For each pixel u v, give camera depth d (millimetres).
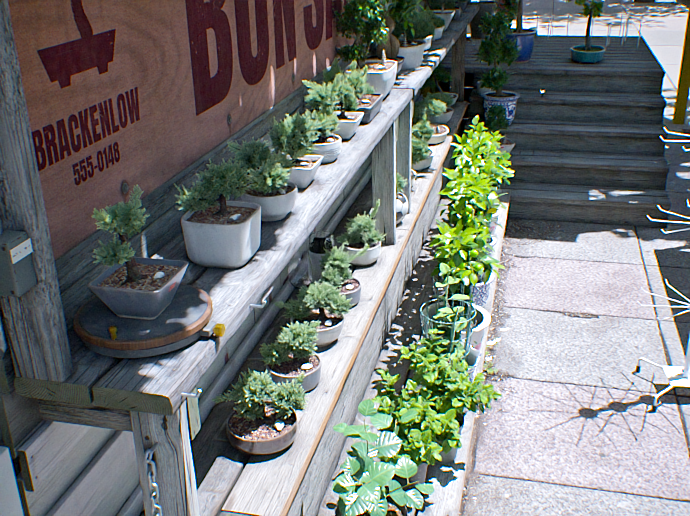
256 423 2029
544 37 6986
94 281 1394
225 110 2098
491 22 5149
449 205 3337
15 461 1427
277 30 2455
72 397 1312
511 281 4251
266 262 1735
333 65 3124
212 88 2005
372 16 3061
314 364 2285
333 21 3088
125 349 1342
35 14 1291
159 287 1384
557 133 5300
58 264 1401
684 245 4648
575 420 3092
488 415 3134
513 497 2696
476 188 3116
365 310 2720
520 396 3251
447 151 4577
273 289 2740
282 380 2224
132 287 1377
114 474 1706
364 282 2925
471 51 6391
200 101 1940
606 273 4318
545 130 5312
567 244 4699
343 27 3075
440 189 4861
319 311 2510
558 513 2621
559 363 3480
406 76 3615
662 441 2959
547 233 4850
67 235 1427
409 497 1989
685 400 3200
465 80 7410
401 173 3500
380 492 2000
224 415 2169
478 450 2934
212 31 1979
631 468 2822
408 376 3075
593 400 3213
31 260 1213
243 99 2219
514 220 5078
